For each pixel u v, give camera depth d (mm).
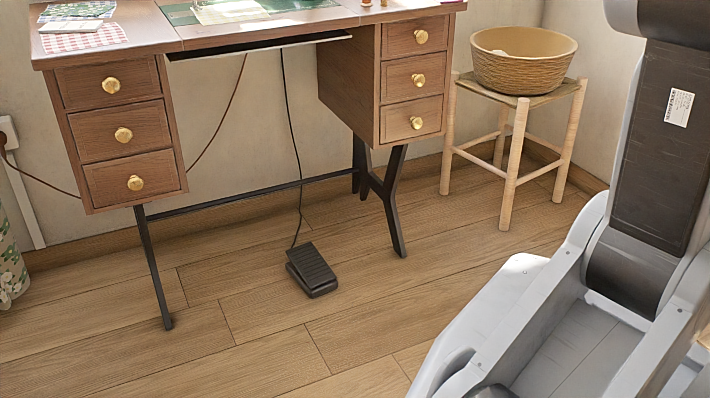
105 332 1544
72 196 1640
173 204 1842
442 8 1379
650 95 721
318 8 1350
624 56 1830
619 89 1876
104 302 1640
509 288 1111
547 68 1688
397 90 1469
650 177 774
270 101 1812
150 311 1609
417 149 2160
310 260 1690
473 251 1826
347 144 2015
